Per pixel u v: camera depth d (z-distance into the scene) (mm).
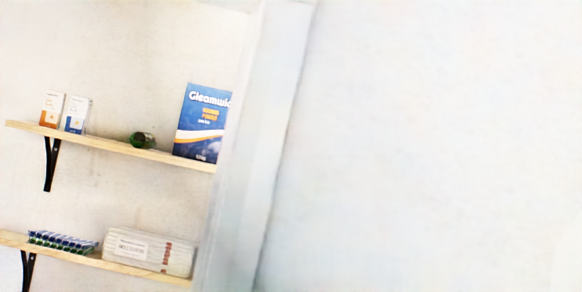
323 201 1759
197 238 5474
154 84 5501
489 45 1784
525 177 1777
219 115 5343
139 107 5492
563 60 1789
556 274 1771
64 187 5454
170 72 5508
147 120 5491
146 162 5480
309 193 1759
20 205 5438
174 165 5486
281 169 1758
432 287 1761
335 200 1760
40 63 5477
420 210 1766
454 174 1771
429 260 1763
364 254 1758
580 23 1793
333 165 1763
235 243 1735
